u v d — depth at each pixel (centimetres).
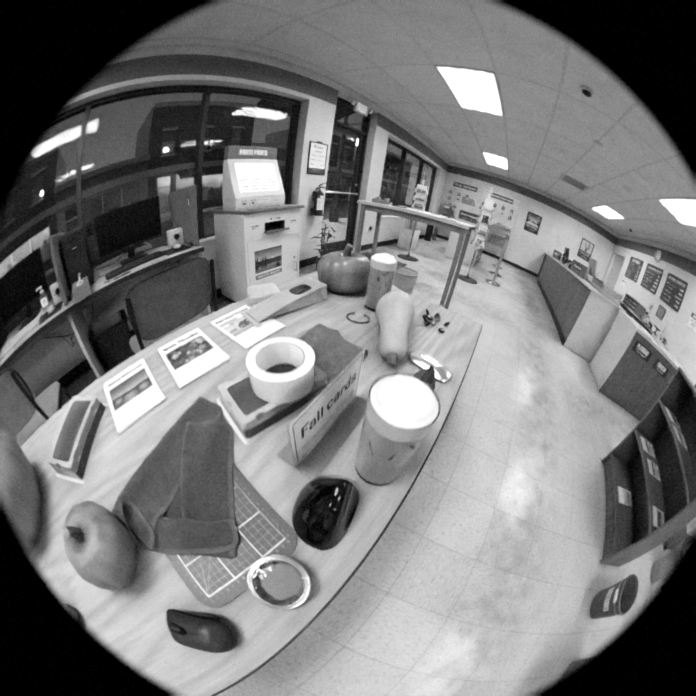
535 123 134.9
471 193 589.6
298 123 188.6
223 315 61.7
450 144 378.2
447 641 41.7
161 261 106.6
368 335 61.6
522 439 129.4
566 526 77.4
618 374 156.8
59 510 10.8
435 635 45.3
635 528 46.2
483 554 74.9
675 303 126.1
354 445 36.9
